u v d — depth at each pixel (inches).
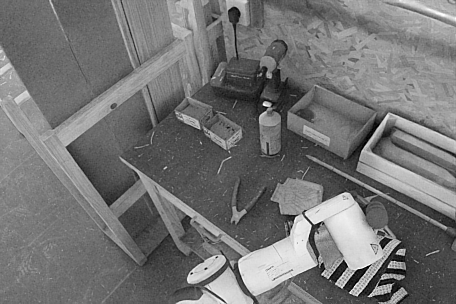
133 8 44.13
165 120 53.39
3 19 31.98
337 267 35.67
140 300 68.26
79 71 42.62
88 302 68.94
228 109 53.42
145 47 49.15
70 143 47.29
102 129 50.68
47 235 79.42
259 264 24.90
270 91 50.43
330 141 45.11
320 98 50.66
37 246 77.88
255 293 25.21
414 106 42.99
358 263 23.26
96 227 79.43
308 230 24.12
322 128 44.67
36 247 77.74
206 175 46.18
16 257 76.57
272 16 48.34
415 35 36.94
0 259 76.54
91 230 79.09
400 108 44.59
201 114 51.71
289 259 24.35
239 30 54.44
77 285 71.36
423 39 36.62
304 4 43.71
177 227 64.27
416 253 36.90
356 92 47.56
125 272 72.13
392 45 39.60
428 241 37.53
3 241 79.45
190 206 43.51
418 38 36.93
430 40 36.14
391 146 42.76
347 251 23.63
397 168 39.30
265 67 44.42
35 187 88.48
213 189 44.70
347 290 34.69
